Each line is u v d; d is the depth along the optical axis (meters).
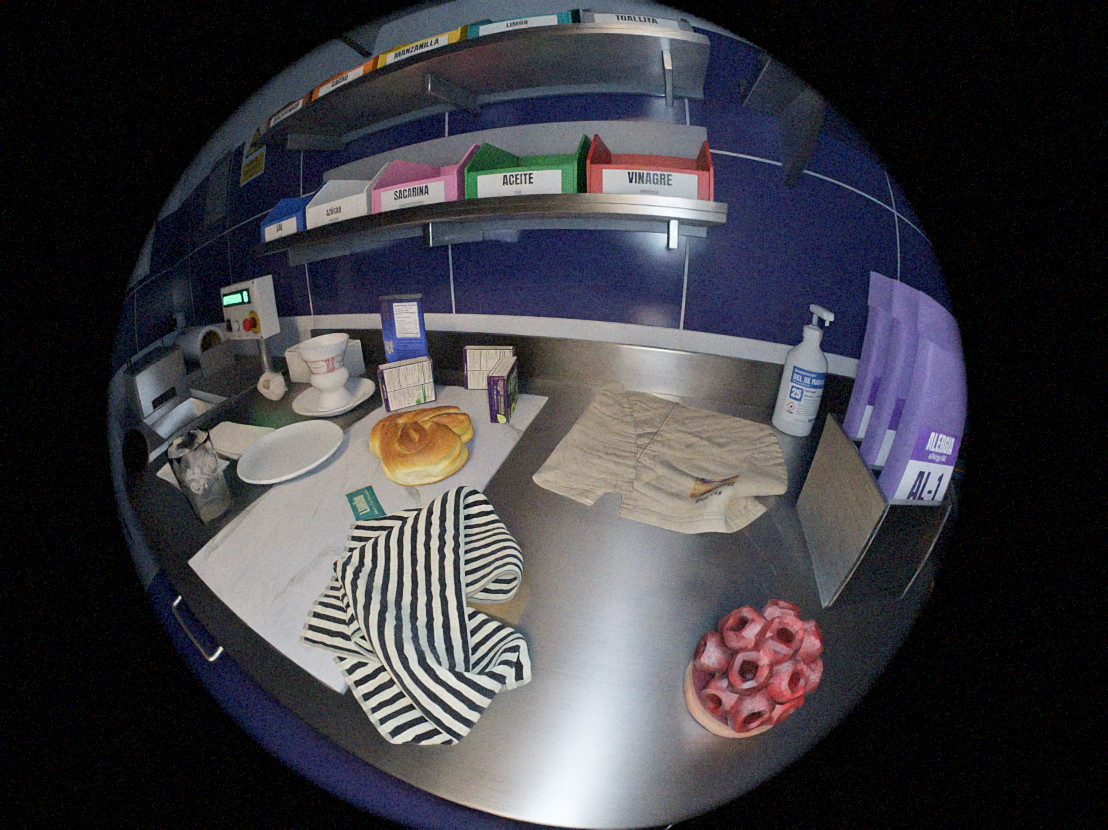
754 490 0.373
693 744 0.167
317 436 0.510
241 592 0.258
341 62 0.538
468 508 0.373
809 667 0.160
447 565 0.291
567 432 0.536
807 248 0.510
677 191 0.372
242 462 0.434
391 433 0.441
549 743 0.181
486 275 0.719
